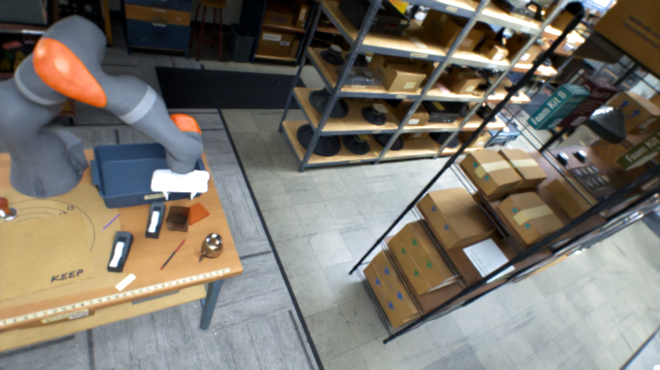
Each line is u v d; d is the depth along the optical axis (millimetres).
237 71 3784
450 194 1996
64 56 819
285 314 2253
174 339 1929
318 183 3132
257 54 3931
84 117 2664
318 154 3172
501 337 2768
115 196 1314
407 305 2179
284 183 2983
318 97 2998
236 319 2121
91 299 1154
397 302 2260
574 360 2891
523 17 2818
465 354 2547
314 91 3078
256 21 3700
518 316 2980
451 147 4136
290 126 3308
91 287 1176
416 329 2534
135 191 1464
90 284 1181
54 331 1576
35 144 1156
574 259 3833
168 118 1066
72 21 852
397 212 3266
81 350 1743
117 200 1340
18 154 1161
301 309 2314
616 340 3238
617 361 3066
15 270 1121
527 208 1530
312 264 2569
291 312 2276
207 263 1383
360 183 3338
